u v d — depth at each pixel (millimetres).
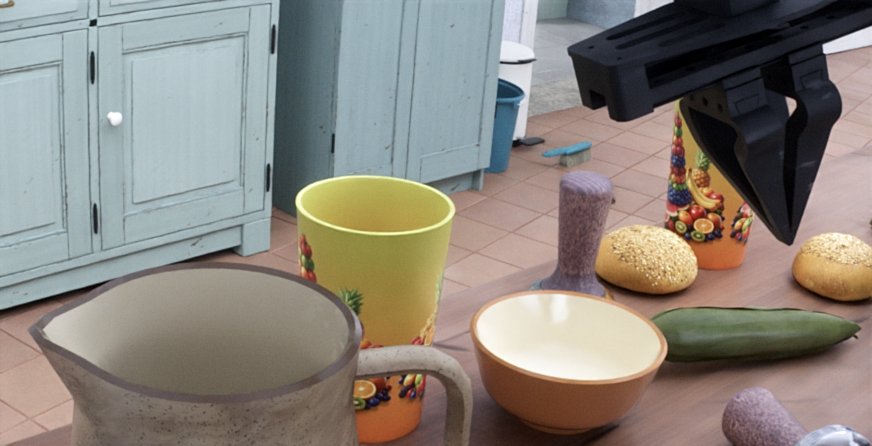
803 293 848
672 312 711
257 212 3150
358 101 3270
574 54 479
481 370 643
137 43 2707
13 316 2739
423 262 587
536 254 3351
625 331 685
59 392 2443
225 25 2869
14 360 2545
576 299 699
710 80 469
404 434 634
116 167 2783
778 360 747
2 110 2512
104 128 2722
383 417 619
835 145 4617
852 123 4956
